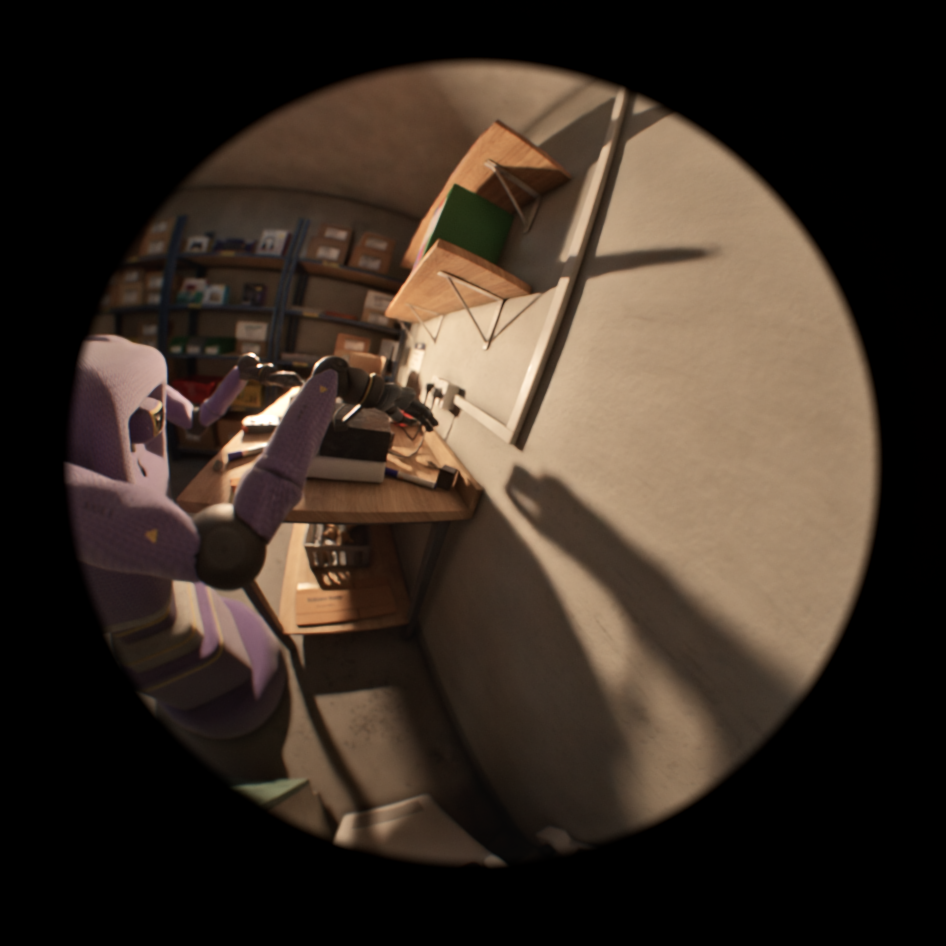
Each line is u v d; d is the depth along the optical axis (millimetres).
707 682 97
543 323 368
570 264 281
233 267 847
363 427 417
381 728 465
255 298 1016
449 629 609
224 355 974
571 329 313
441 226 384
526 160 230
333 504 382
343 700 512
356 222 1151
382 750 387
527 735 272
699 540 155
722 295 118
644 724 127
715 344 139
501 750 316
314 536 963
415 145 500
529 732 271
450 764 394
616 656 199
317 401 255
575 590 279
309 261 954
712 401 151
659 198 133
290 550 834
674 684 126
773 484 97
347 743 367
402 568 1128
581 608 264
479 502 518
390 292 1624
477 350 579
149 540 67
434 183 842
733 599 110
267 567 861
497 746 331
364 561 914
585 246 261
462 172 305
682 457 181
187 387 889
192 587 309
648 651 168
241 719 215
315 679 537
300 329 1457
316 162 505
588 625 248
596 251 251
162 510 85
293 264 910
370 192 930
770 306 77
